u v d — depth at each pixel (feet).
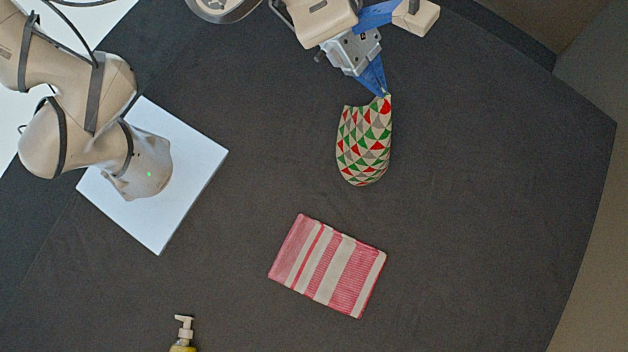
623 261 2.433
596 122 3.184
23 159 1.613
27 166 1.637
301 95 3.151
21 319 2.515
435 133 3.084
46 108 1.648
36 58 1.469
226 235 2.805
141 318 2.595
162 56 6.556
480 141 3.076
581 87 4.967
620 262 2.462
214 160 2.910
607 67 4.304
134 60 6.530
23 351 2.437
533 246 2.821
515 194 2.947
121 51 6.590
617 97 3.725
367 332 2.622
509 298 2.697
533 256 2.796
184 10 6.874
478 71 3.279
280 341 2.591
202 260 2.745
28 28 1.392
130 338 2.544
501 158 3.037
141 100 3.048
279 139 3.034
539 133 3.119
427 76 3.240
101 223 2.795
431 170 2.990
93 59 1.548
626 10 4.389
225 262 2.746
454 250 2.808
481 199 2.929
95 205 2.835
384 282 2.731
